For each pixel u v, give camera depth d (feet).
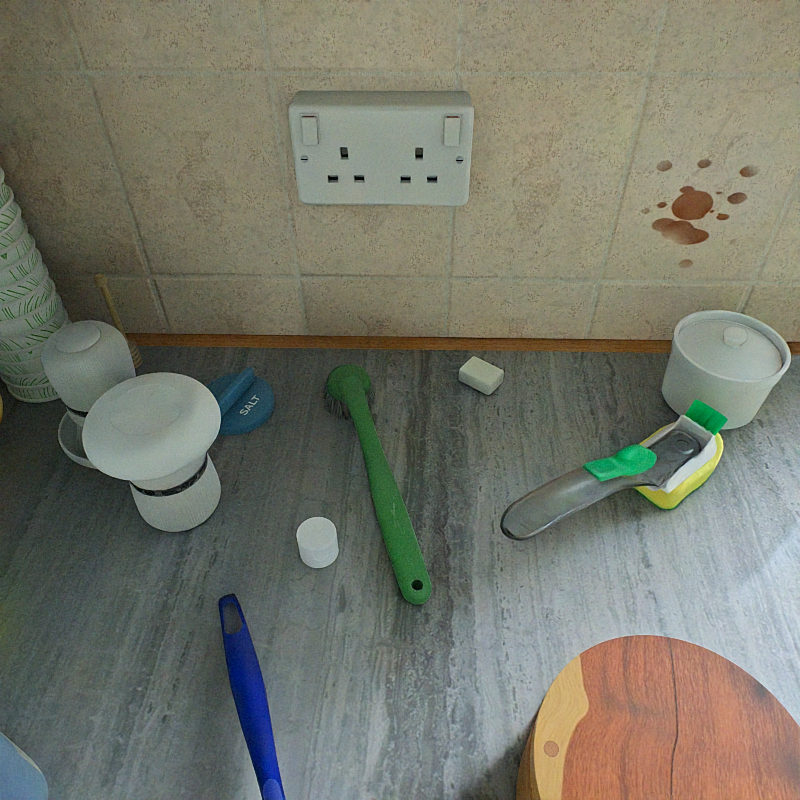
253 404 2.156
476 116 1.864
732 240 2.112
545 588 1.738
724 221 2.066
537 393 2.228
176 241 2.175
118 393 1.680
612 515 1.892
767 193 1.998
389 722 1.513
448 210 2.068
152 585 1.754
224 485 1.977
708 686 1.295
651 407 2.180
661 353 2.359
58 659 1.620
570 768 1.198
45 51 1.778
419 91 1.817
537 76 1.785
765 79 1.773
